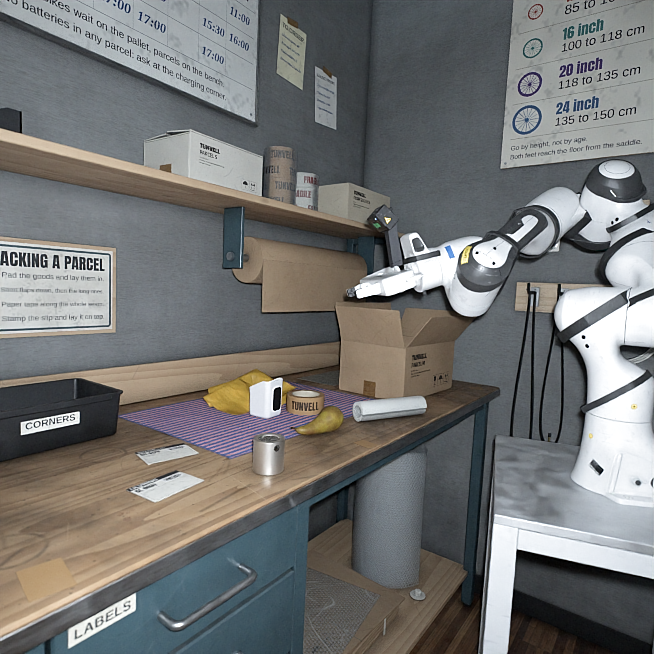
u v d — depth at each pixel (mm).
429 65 1981
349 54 2021
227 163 1237
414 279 921
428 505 2077
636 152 1556
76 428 974
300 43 1765
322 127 1918
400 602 1538
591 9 1613
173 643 668
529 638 1712
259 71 1591
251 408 1238
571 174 1681
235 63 1510
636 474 845
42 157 897
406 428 1205
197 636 710
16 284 1072
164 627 653
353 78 2061
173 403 1343
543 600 1806
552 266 1732
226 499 764
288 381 1722
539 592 1813
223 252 1415
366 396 1544
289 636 893
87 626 560
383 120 2123
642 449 847
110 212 1238
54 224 1130
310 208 1614
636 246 920
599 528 738
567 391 1722
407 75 2043
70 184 1151
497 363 1868
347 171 2088
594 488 876
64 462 884
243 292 1648
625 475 849
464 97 1898
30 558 581
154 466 885
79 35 1123
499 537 768
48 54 1086
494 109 1830
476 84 1867
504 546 767
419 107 2016
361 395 1555
